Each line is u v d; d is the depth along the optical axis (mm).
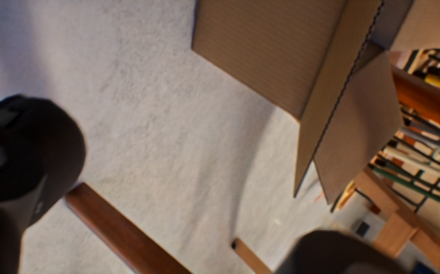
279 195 1602
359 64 715
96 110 583
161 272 571
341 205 1912
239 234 1474
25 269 659
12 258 64
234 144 1010
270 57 585
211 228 1215
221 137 934
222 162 1015
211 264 1412
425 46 783
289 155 1413
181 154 837
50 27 459
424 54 1379
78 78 528
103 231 604
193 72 712
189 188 952
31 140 78
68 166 84
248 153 1114
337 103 420
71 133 87
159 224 936
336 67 456
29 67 467
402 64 2005
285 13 543
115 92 592
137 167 741
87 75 536
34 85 484
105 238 611
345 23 468
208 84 770
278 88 599
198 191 1000
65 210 653
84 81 538
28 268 664
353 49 403
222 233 1320
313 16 522
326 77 495
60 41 479
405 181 1689
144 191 805
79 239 727
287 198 1728
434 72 1438
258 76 611
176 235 1045
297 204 1942
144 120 680
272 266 2329
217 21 614
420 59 1394
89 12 487
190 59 685
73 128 88
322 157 633
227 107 877
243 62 617
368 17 379
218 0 598
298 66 564
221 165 1020
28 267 662
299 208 2027
